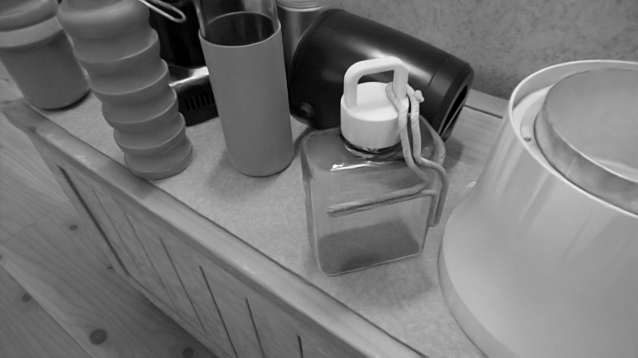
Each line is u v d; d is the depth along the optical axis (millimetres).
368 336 319
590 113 299
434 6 543
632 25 431
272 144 413
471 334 307
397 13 580
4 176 1135
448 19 542
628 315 228
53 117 531
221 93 374
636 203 207
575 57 480
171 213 415
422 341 311
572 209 212
